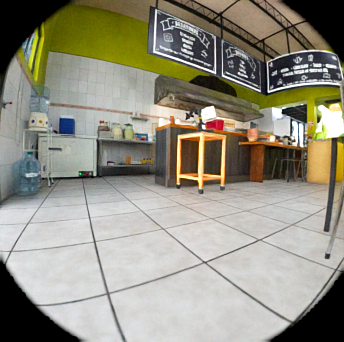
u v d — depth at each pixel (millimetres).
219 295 518
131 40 4254
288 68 4013
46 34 2736
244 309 454
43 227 967
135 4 3728
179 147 2403
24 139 2077
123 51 4177
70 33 3501
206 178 2138
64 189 2167
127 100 4323
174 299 502
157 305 475
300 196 2029
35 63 2628
